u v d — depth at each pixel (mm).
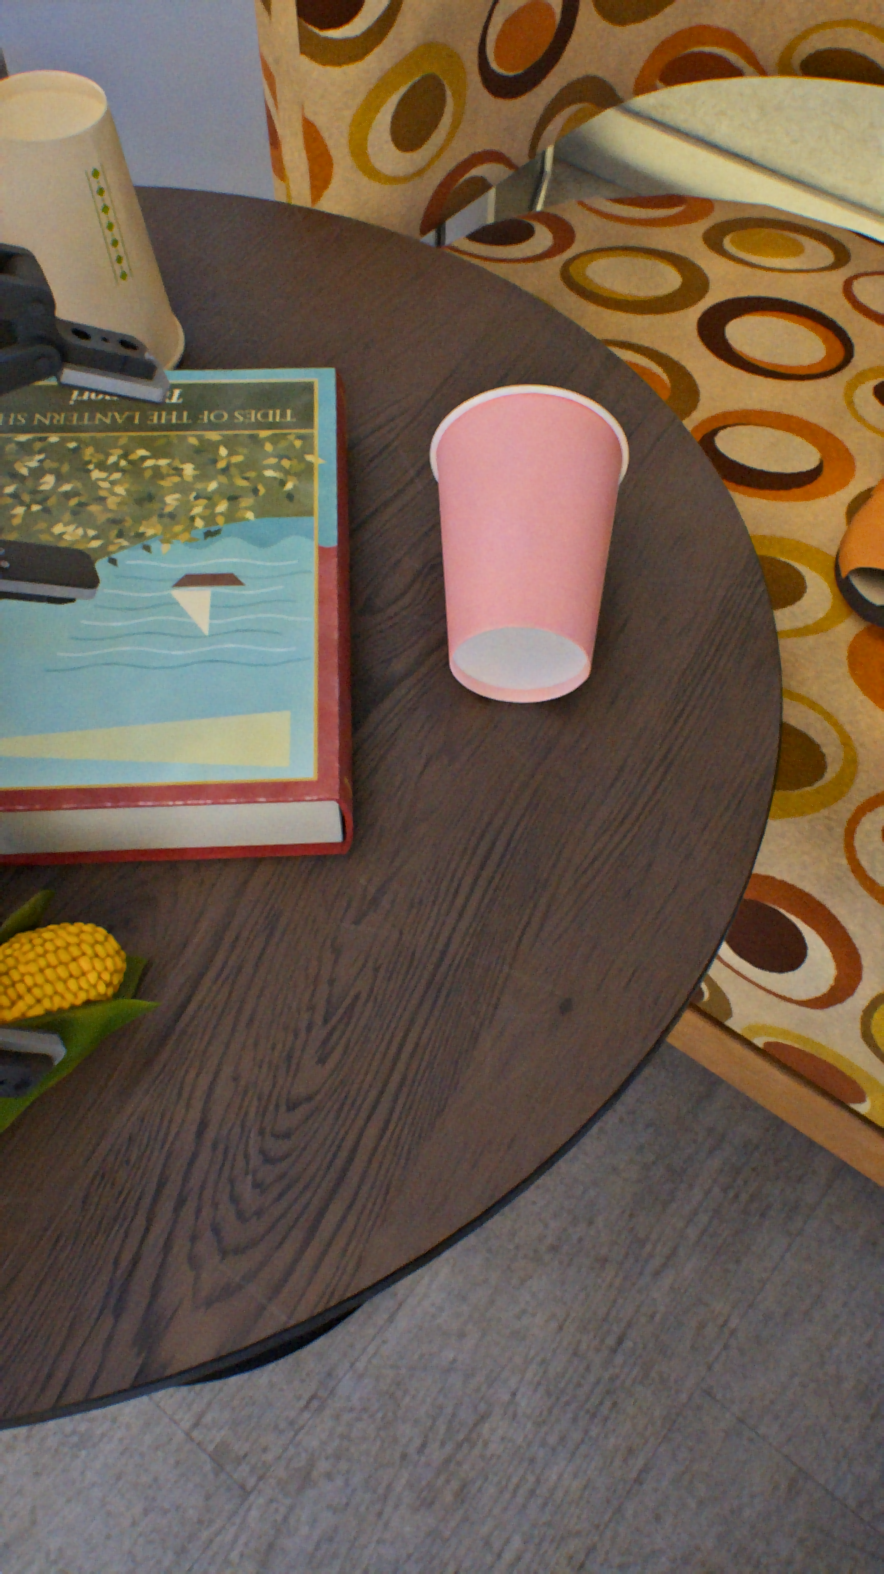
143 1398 962
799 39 1004
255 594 593
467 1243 1024
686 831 574
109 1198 482
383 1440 948
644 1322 994
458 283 788
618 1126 1078
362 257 800
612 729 604
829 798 744
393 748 597
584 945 542
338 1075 509
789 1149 1069
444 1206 481
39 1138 494
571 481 589
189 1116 499
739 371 933
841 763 755
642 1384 970
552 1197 1045
